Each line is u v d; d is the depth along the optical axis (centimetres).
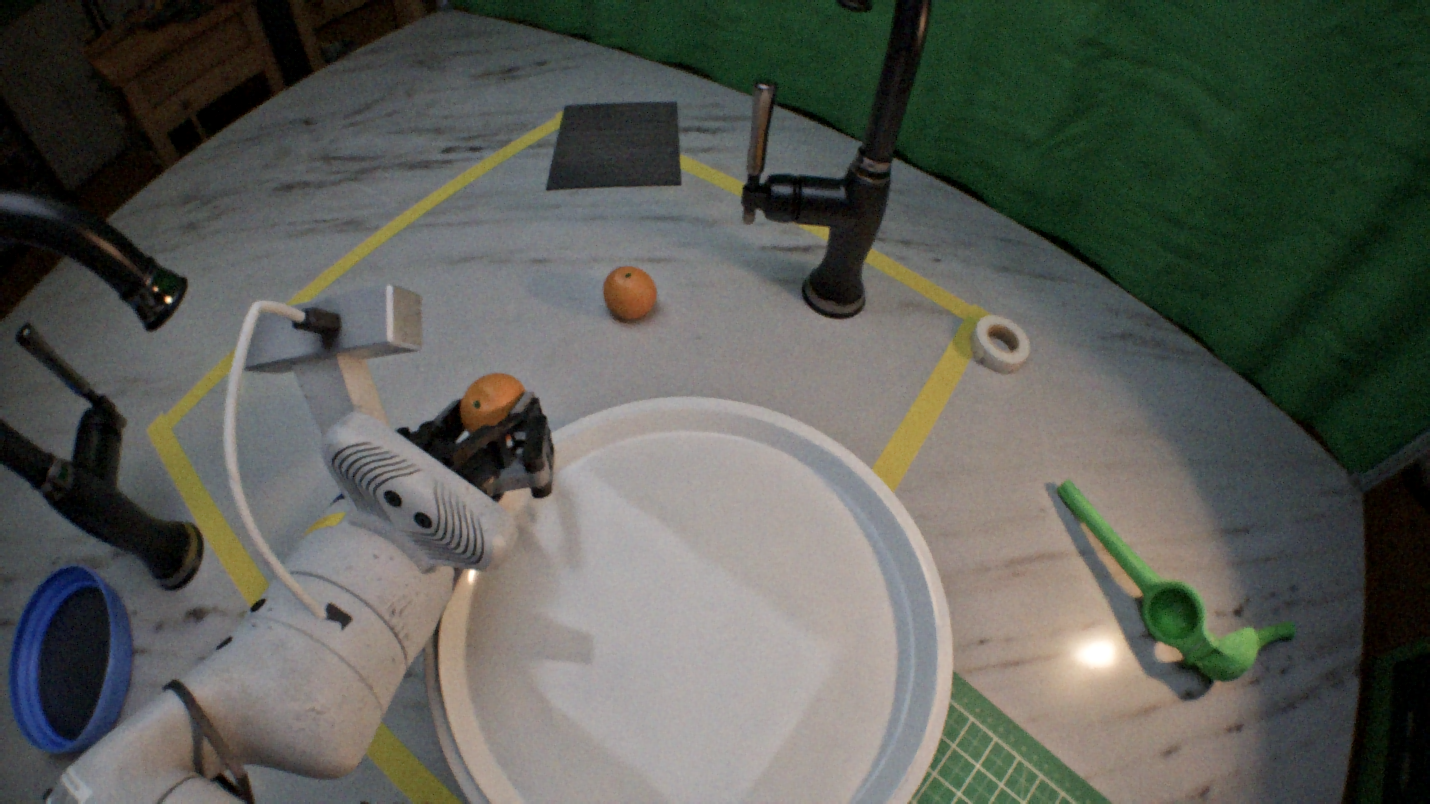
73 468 27.0
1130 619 42.0
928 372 53.7
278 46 150.8
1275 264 47.1
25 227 14.6
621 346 53.1
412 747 34.9
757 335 54.6
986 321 55.2
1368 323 40.6
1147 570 40.7
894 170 70.9
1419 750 82.3
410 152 69.1
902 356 54.5
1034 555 44.8
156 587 37.9
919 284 59.8
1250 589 43.4
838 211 46.2
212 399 47.9
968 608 42.3
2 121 150.8
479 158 68.1
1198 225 51.0
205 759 13.9
